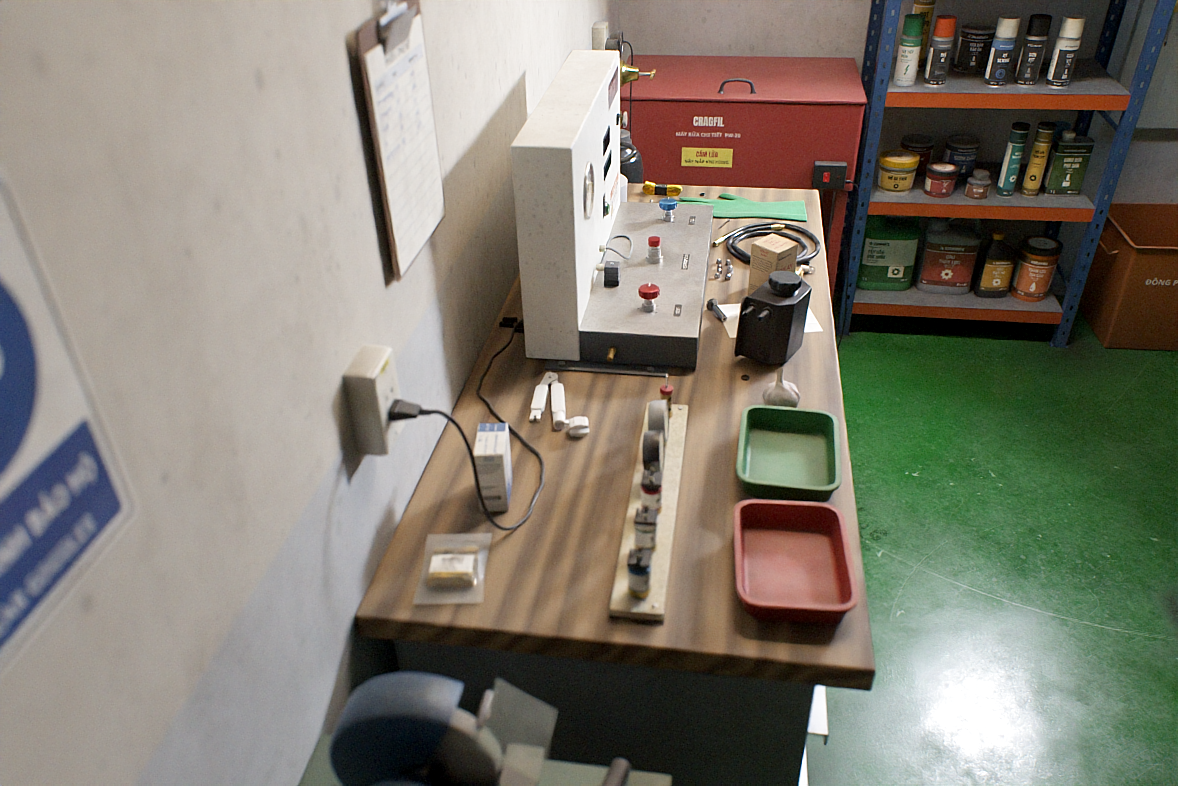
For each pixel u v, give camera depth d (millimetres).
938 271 3314
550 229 1542
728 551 1278
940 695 2106
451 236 1507
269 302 926
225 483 867
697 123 2923
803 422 1486
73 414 653
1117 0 3033
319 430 1061
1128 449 2821
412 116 1249
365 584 1236
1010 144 3015
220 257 832
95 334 676
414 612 1199
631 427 1519
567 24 2357
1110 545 2487
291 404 988
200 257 801
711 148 2961
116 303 697
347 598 1178
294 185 962
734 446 1471
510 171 1869
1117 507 2610
